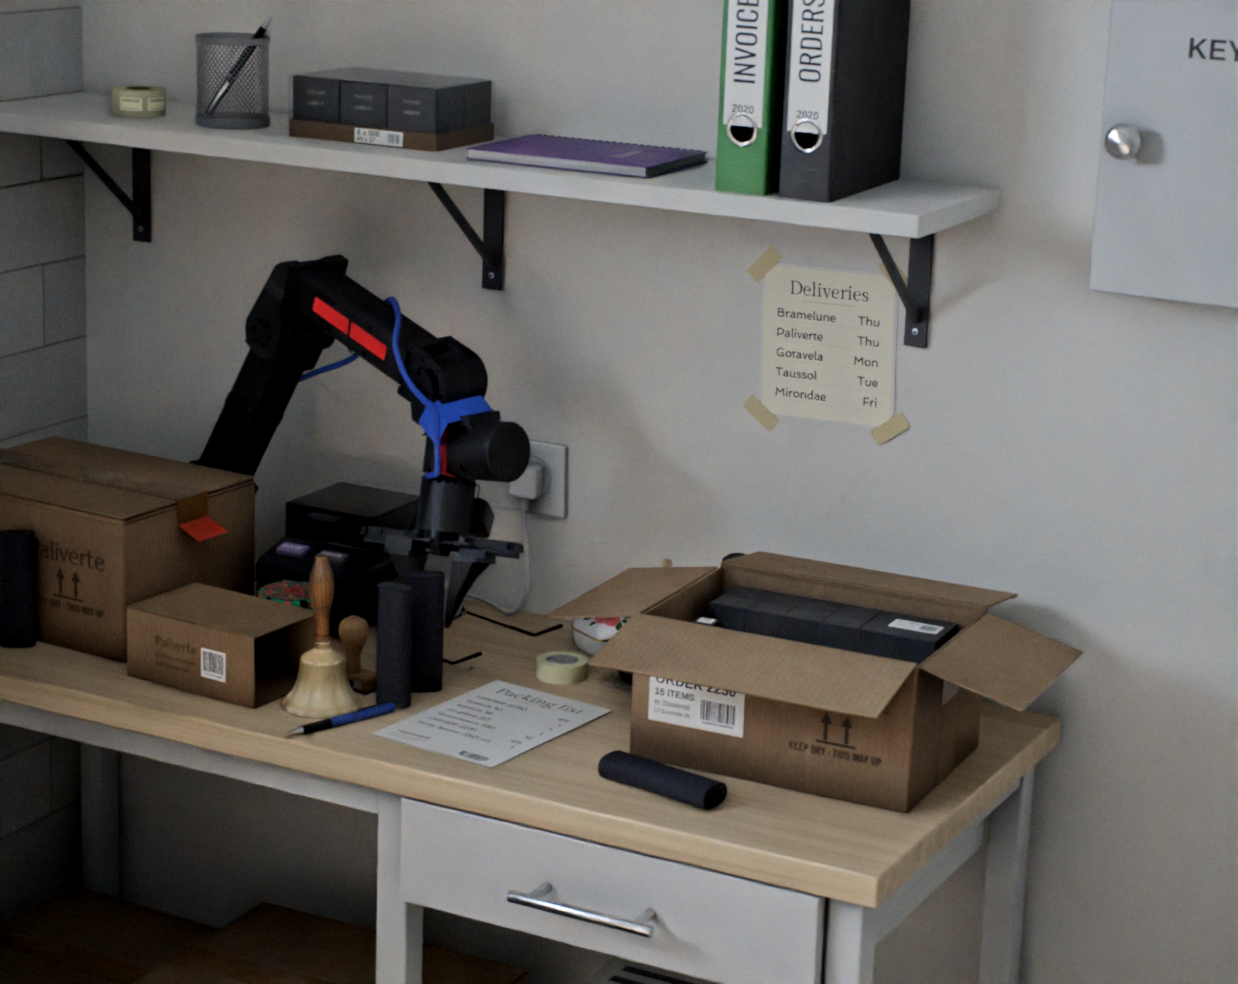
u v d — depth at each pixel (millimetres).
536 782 2531
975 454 2758
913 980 2917
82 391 3291
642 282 2902
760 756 2543
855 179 2606
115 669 2805
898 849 2403
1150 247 2552
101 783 3348
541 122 2922
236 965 2991
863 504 2830
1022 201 2680
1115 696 2739
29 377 3198
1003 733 2711
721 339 2871
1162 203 2538
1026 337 2706
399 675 2708
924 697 2484
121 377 3270
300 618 2747
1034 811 2808
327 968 2992
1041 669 2524
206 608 2769
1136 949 2785
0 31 3064
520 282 2975
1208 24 2484
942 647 2518
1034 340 2703
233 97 2907
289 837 3290
